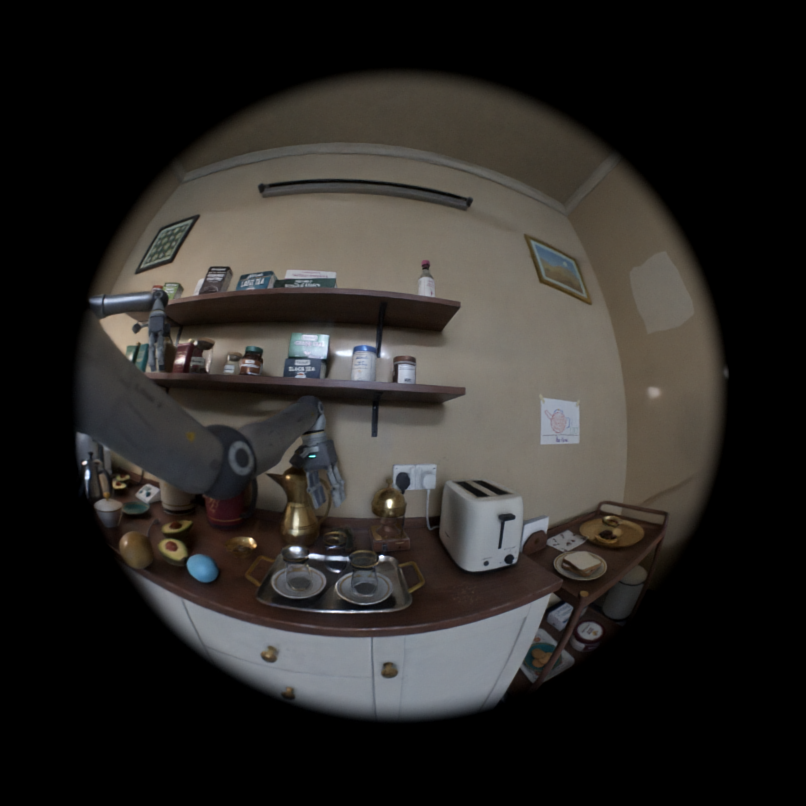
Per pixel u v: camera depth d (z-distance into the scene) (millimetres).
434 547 540
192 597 181
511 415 838
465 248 948
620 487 912
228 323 713
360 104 625
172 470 133
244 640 191
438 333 840
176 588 176
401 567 438
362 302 644
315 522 542
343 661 217
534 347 914
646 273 732
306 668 198
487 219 1033
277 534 526
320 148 937
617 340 1071
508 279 959
